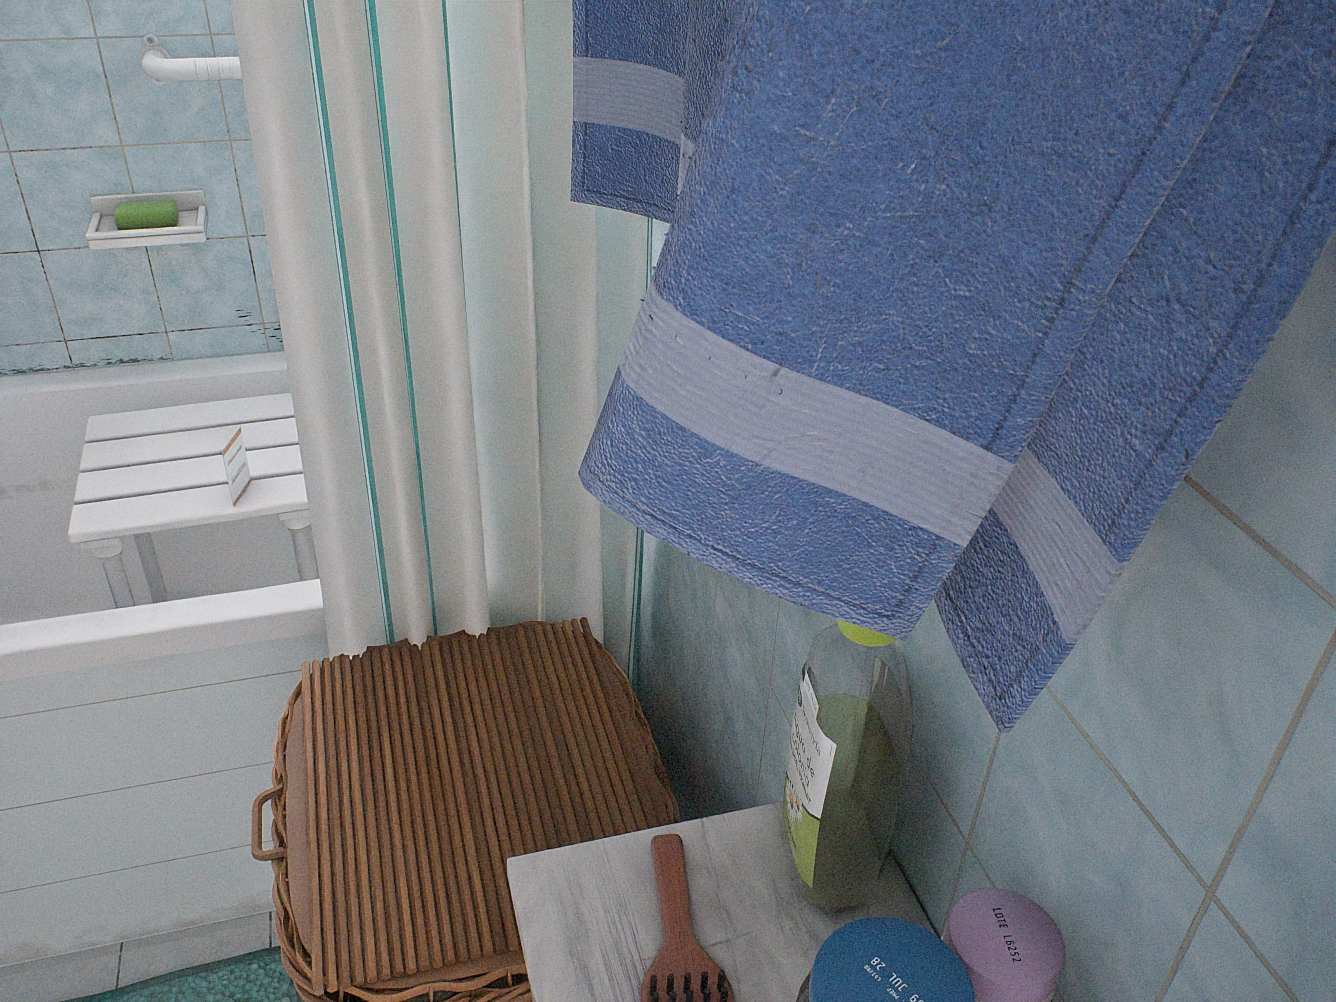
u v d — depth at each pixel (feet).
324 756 3.646
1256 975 1.467
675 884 2.402
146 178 5.562
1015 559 1.544
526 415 3.822
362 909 3.183
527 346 3.628
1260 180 1.094
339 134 3.194
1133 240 1.196
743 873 2.478
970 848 2.190
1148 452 1.262
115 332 5.938
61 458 6.002
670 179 2.689
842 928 1.767
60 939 5.114
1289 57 1.043
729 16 1.913
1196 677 1.504
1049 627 1.470
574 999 2.221
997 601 1.581
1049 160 1.237
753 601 3.298
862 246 1.366
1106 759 1.723
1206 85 1.089
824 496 1.563
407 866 3.311
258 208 5.789
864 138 1.296
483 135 3.480
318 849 3.367
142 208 5.446
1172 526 1.510
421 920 3.155
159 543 6.381
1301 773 1.347
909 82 1.258
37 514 6.116
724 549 1.640
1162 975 1.659
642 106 2.647
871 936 1.757
